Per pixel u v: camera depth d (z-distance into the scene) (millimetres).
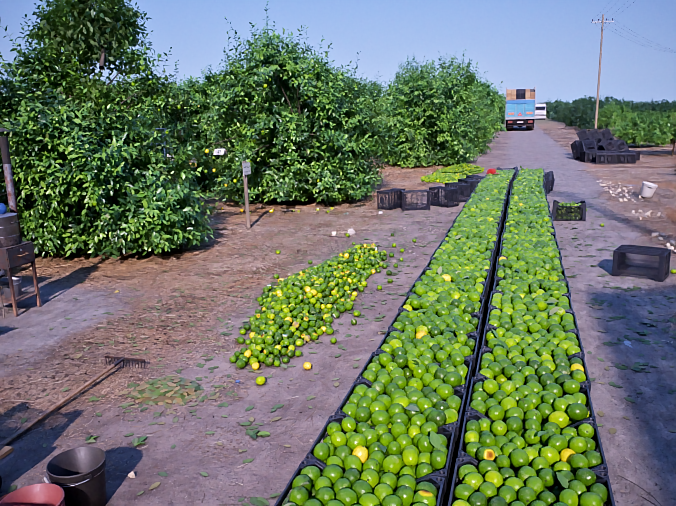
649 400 3834
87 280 7357
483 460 2186
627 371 4273
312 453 2345
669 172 16658
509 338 3333
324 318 5577
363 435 2397
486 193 9214
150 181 8063
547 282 4413
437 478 2123
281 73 12073
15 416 3907
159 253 8738
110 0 9532
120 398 4154
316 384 4286
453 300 4048
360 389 2836
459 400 2695
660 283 6347
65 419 3876
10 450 3069
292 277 6568
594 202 11912
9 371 4672
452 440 2363
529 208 8006
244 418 3831
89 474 2831
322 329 5304
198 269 7714
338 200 13438
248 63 12999
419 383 2896
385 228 9974
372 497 2003
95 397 4173
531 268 4852
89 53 9877
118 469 3292
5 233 5968
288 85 12450
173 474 3234
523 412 2573
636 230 9101
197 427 3733
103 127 8847
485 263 5036
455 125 19854
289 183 11994
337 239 9246
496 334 3467
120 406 4030
